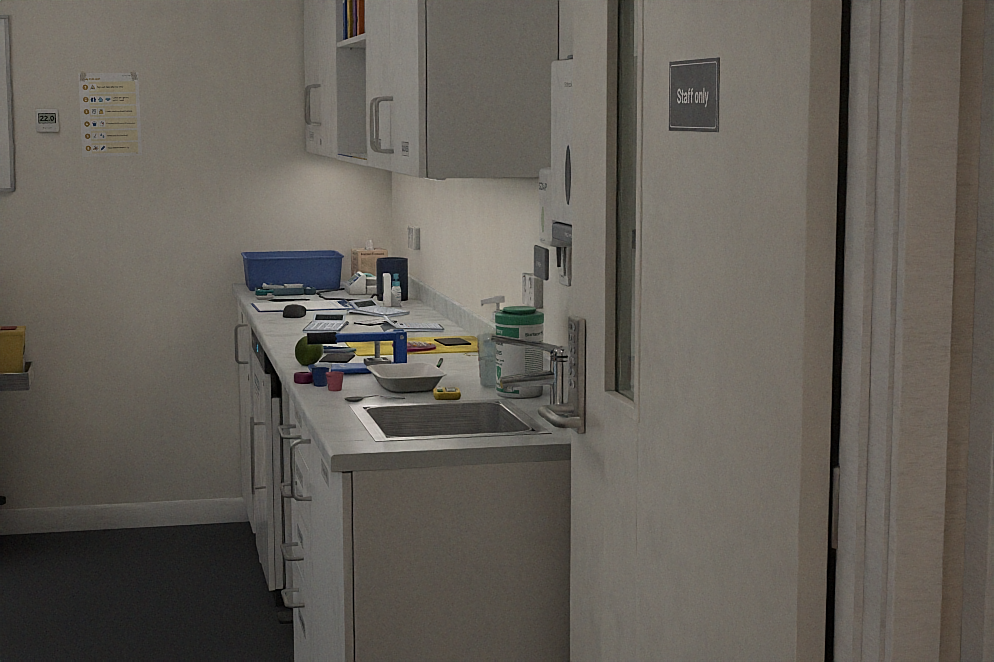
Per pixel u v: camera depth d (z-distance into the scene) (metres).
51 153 5.721
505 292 4.202
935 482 1.812
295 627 4.000
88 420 5.868
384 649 3.029
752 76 2.043
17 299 5.759
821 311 1.915
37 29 5.657
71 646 4.613
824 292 1.913
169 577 5.300
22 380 5.380
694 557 2.311
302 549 3.758
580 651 2.925
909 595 1.823
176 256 5.863
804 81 1.887
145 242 5.833
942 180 1.767
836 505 1.942
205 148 5.837
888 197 1.788
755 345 2.061
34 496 5.860
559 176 3.190
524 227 3.976
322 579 3.351
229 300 5.926
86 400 5.857
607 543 2.736
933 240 1.774
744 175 2.080
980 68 1.780
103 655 4.537
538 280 3.806
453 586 3.044
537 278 3.804
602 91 2.685
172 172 5.822
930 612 1.832
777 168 1.974
